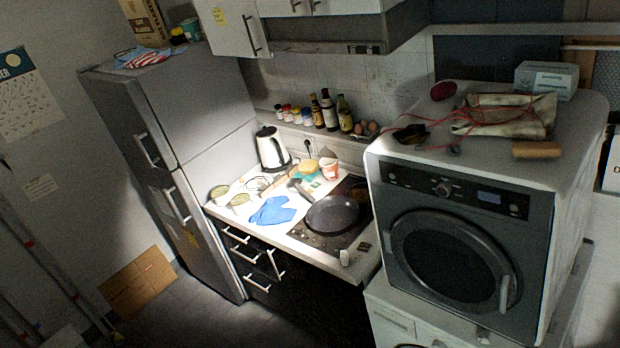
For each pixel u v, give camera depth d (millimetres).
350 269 1509
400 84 1712
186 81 1921
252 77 2370
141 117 1800
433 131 1077
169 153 1938
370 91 1841
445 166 957
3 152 2040
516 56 1353
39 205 2230
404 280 1333
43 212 2253
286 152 2197
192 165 2050
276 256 1881
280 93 2275
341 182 1968
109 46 2318
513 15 1289
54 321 2430
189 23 1936
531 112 1035
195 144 2036
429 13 1453
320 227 1725
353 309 1670
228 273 2407
